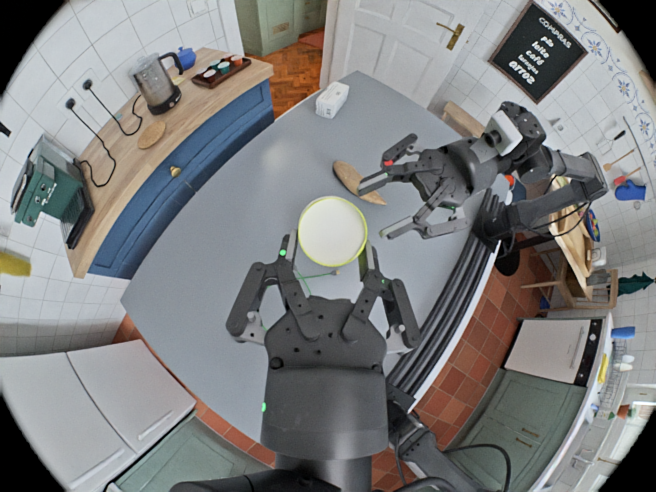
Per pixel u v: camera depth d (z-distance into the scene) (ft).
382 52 3.203
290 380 0.284
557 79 1.422
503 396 2.996
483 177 0.627
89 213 0.966
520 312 4.323
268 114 2.235
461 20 1.666
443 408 3.565
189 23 1.185
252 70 1.504
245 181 1.847
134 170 1.153
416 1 1.782
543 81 1.705
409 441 0.905
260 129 2.363
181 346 1.430
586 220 2.329
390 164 0.738
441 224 0.672
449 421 3.475
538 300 4.489
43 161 0.439
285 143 1.989
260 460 2.896
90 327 2.236
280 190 1.858
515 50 1.664
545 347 2.754
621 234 1.736
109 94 1.043
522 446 1.571
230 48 1.964
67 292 1.544
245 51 5.686
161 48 1.193
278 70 5.479
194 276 1.594
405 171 0.709
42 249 0.934
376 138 2.123
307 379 0.279
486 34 1.824
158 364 3.002
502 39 1.659
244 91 1.565
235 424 1.311
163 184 1.602
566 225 2.196
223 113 1.683
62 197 0.778
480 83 2.837
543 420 1.625
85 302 2.012
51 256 1.122
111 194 1.084
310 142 2.019
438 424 3.448
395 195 1.968
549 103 1.952
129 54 0.901
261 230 1.753
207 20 1.328
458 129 4.213
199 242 1.668
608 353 1.196
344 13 2.664
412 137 0.726
